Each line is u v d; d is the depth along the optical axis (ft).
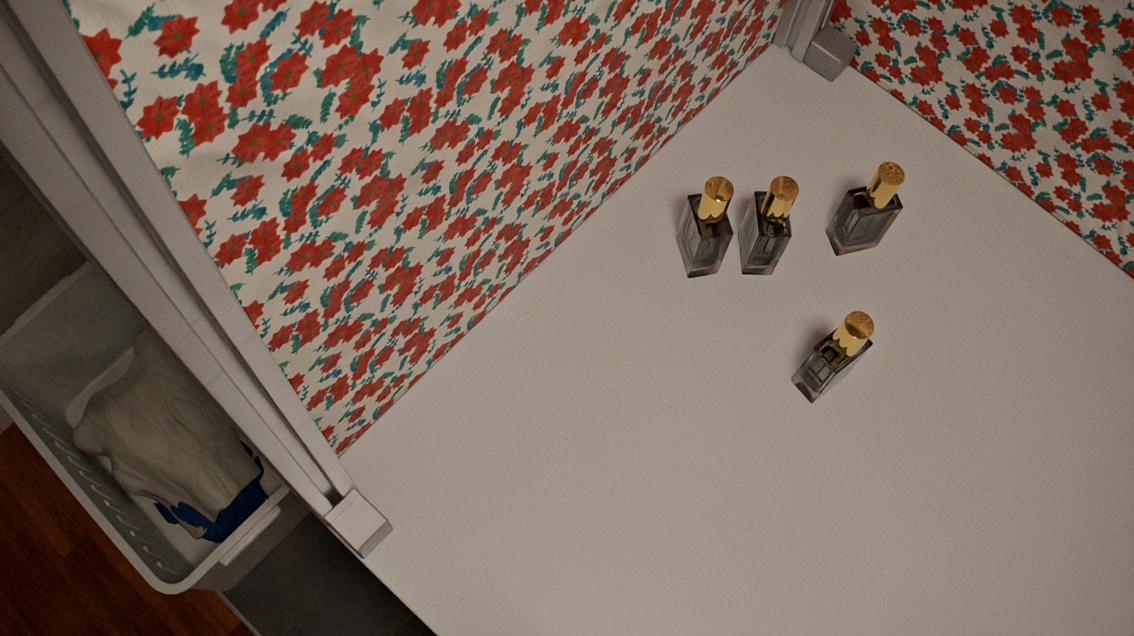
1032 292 2.962
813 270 2.953
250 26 1.258
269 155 1.490
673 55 2.636
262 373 1.667
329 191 1.706
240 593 5.068
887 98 3.251
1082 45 2.556
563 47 2.067
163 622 4.975
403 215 2.001
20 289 4.830
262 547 4.970
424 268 2.267
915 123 3.213
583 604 2.505
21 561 5.053
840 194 3.075
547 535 2.578
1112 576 2.585
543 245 2.839
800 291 2.921
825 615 2.518
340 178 1.707
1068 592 2.563
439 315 2.546
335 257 1.886
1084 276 2.998
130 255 1.166
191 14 1.155
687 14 2.510
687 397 2.762
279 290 1.793
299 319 1.934
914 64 3.085
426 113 1.797
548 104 2.205
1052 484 2.697
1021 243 3.036
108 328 5.342
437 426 2.690
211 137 1.347
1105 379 2.847
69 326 5.068
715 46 2.868
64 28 0.859
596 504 2.620
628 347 2.817
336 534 2.549
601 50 2.235
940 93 3.091
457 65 1.768
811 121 3.190
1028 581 2.573
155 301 1.273
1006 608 2.539
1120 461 2.735
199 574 4.311
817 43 3.184
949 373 2.831
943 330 2.890
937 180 3.120
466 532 2.570
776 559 2.577
